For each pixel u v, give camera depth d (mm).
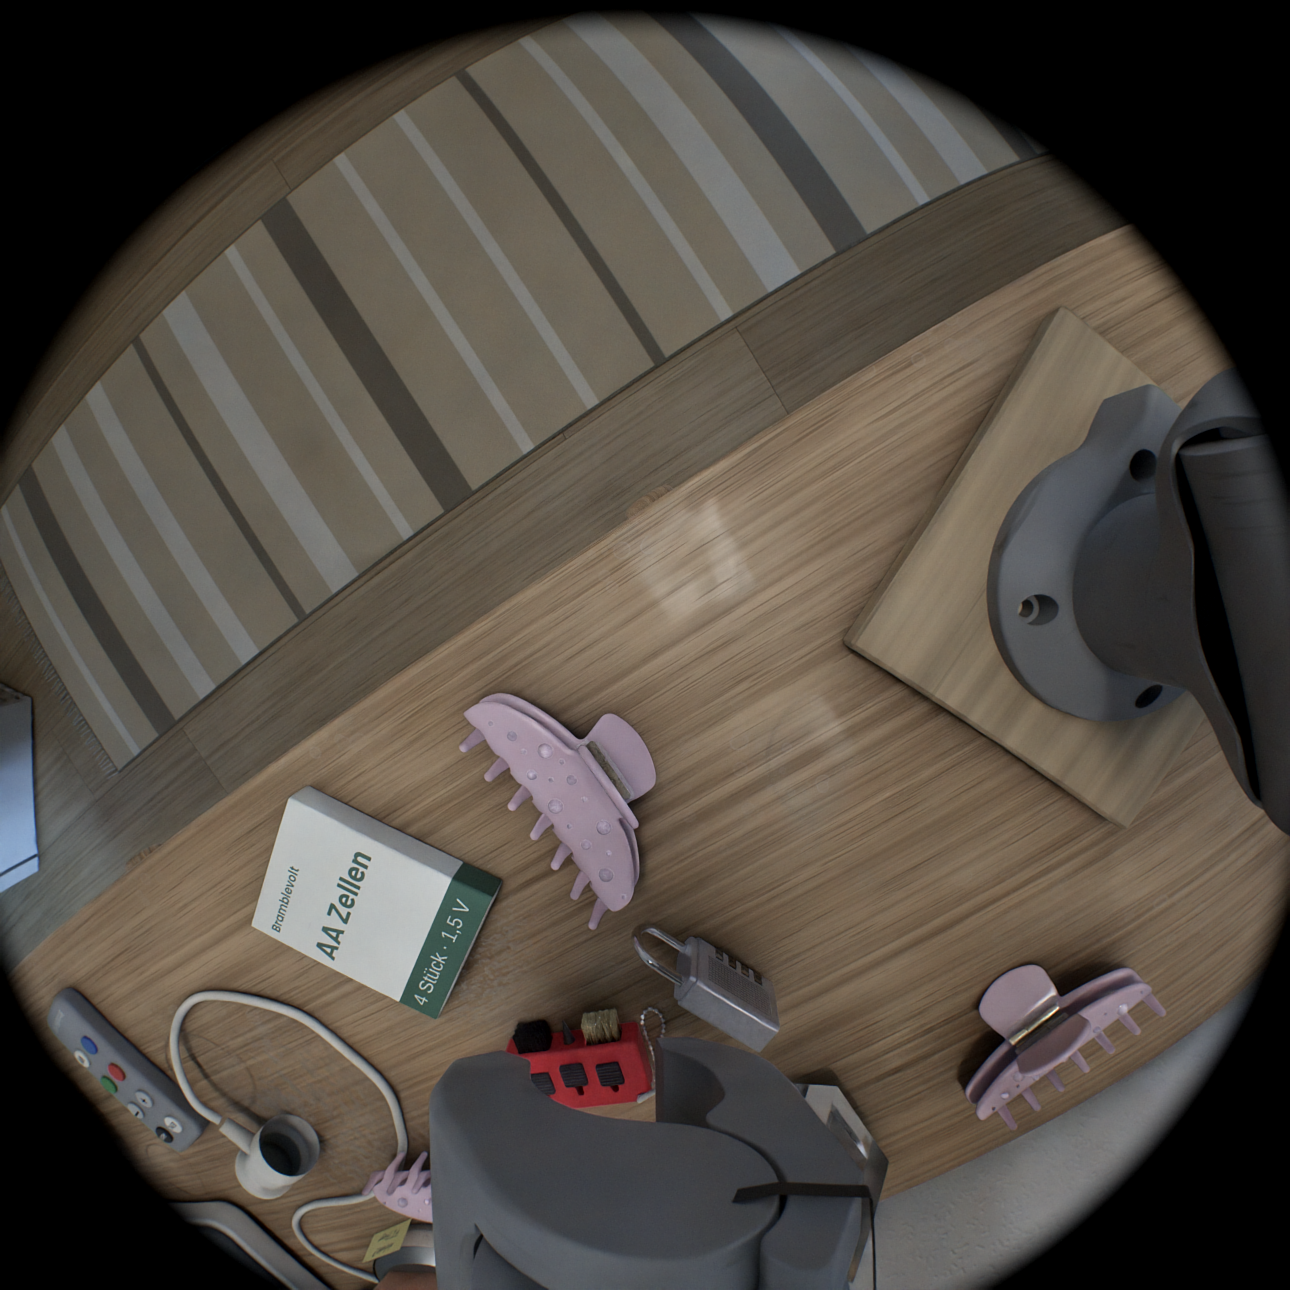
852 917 264
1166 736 225
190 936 290
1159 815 246
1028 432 204
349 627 1071
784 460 225
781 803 255
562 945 276
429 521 1018
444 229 911
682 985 238
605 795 225
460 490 1004
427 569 1040
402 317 946
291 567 1048
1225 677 156
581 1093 277
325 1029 293
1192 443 128
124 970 300
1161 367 206
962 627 221
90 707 1136
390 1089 299
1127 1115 268
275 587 1058
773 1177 95
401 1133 304
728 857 261
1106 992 250
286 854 255
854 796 252
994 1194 279
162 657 1101
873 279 897
